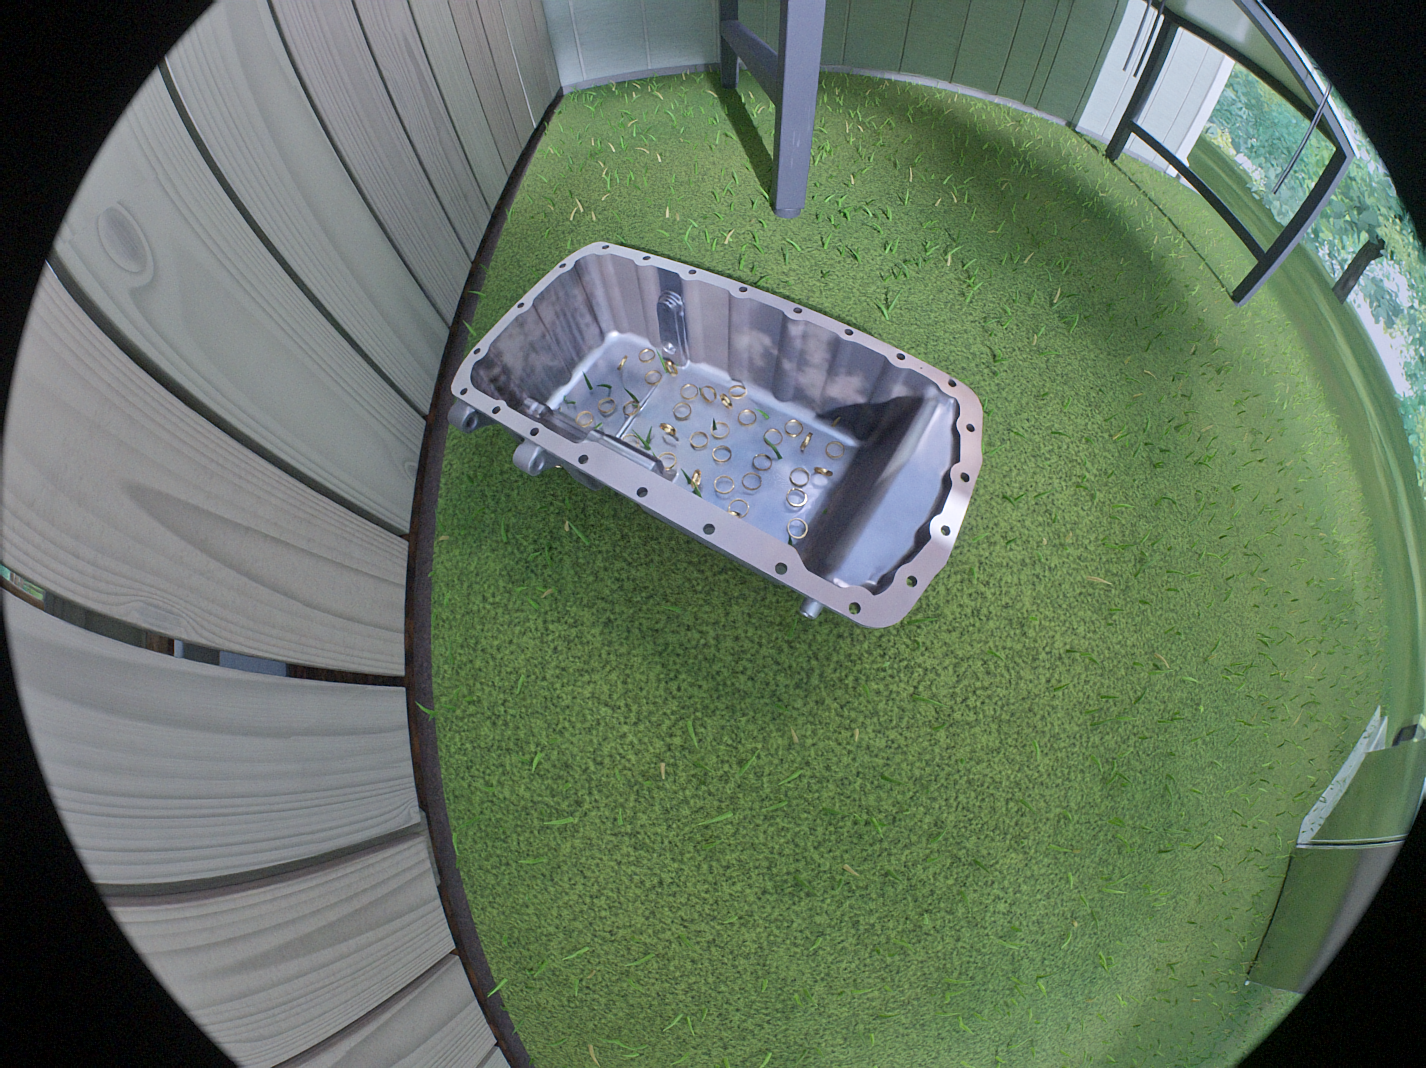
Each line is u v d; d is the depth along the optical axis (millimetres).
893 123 748
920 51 822
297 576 226
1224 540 410
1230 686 339
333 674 362
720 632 390
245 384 173
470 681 371
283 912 99
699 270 372
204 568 137
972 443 311
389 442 362
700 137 704
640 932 292
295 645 211
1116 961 224
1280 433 491
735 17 621
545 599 399
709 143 691
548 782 342
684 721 364
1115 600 390
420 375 416
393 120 265
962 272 554
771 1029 247
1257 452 467
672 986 269
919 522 314
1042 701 360
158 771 60
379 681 363
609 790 342
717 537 288
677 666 380
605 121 765
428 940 216
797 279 536
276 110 103
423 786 334
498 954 269
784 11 280
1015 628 385
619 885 310
